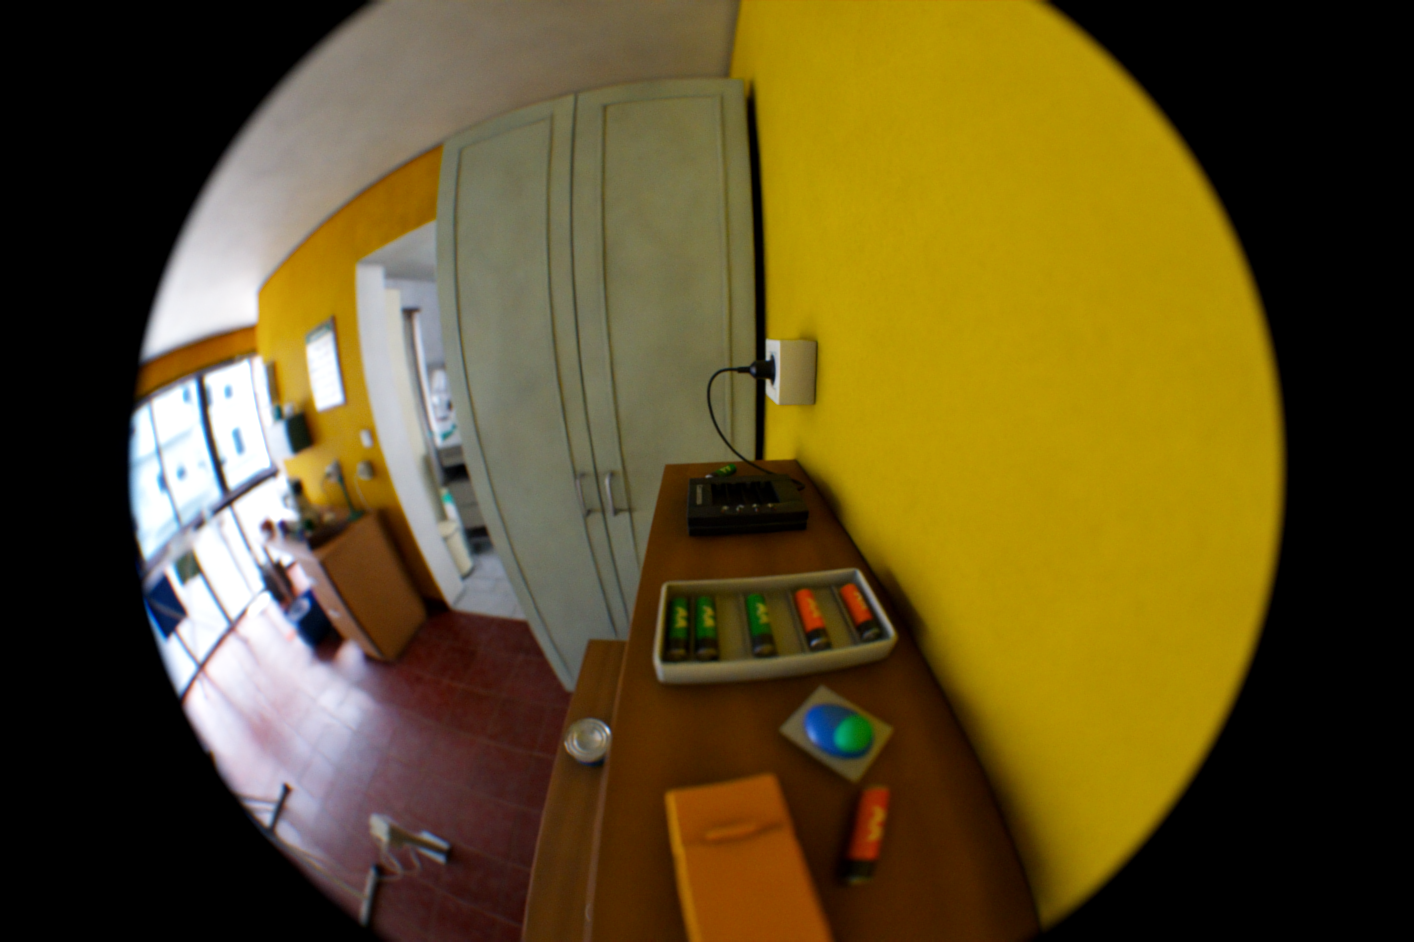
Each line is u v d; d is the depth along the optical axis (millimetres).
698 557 296
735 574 273
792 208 388
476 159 453
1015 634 103
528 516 820
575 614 967
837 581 239
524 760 885
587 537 846
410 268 2009
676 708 161
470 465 758
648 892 62
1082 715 50
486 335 635
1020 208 76
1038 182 59
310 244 688
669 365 686
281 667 686
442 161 434
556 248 573
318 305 854
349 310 911
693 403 720
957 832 64
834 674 175
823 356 361
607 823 95
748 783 103
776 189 446
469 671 1242
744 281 621
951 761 103
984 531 135
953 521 161
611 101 430
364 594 1066
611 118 453
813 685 170
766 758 130
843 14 93
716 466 489
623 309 636
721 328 659
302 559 799
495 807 657
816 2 105
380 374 1155
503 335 639
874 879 57
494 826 580
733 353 680
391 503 1321
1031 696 82
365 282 925
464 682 1173
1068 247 61
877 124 148
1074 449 80
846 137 196
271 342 841
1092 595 65
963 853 52
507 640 1472
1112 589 56
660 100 440
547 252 573
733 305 641
